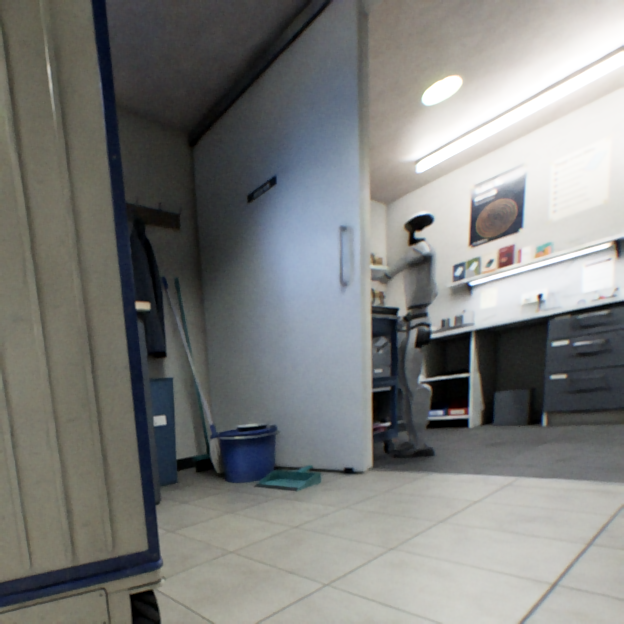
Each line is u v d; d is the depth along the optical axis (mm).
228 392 2641
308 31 1813
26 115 545
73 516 633
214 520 1452
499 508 1224
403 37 2051
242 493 1832
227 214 2394
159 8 1760
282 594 845
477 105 2633
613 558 835
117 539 661
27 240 562
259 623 745
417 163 3195
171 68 2075
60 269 582
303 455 2220
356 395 1906
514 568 841
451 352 3644
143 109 2332
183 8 1772
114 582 658
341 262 1818
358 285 1812
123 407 637
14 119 541
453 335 3290
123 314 619
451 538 1037
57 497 621
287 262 2103
